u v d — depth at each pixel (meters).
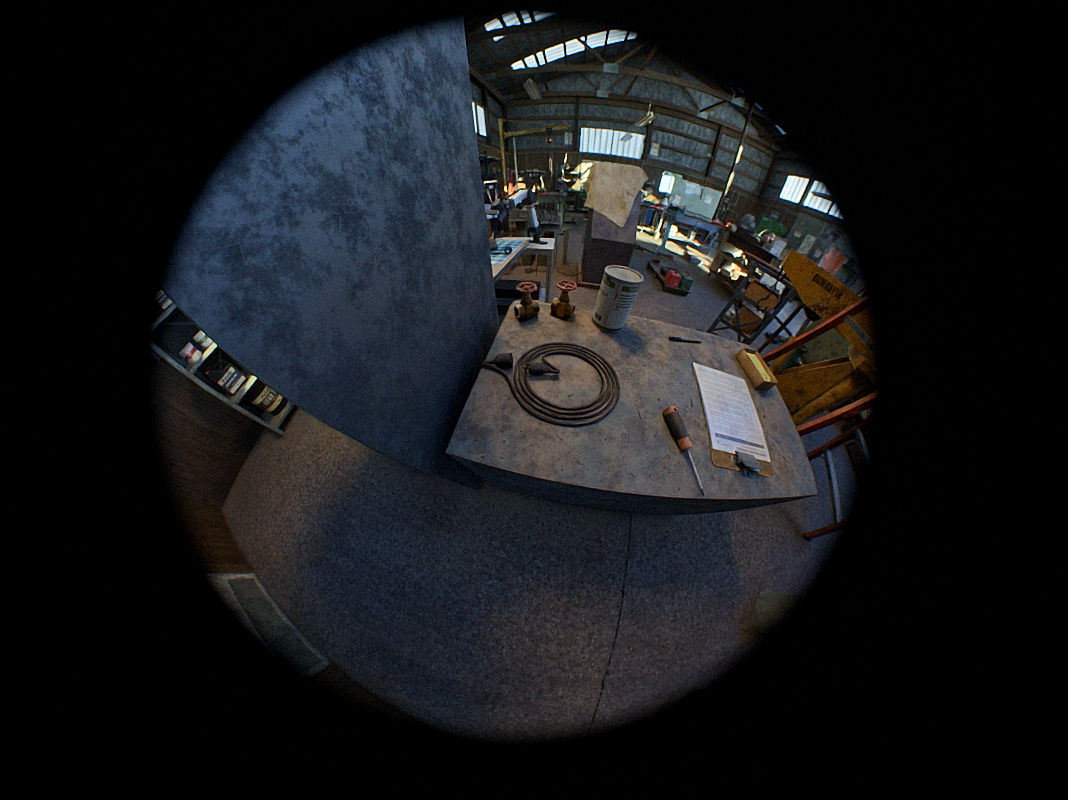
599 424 0.387
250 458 1.010
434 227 0.309
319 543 0.727
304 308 0.144
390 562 0.726
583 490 0.361
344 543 0.755
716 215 3.234
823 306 0.376
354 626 0.476
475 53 1.549
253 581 0.424
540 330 0.584
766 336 1.613
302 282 0.134
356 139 0.115
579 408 0.406
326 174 0.110
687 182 2.999
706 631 0.362
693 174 3.991
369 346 0.242
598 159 4.868
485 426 0.401
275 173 0.067
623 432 0.371
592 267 2.052
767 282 1.503
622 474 0.321
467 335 0.555
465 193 0.366
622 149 4.394
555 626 0.545
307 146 0.077
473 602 0.630
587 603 0.598
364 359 0.237
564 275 2.497
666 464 0.320
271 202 0.077
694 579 0.556
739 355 0.461
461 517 0.889
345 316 0.196
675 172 4.234
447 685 0.349
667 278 2.138
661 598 0.544
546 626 0.548
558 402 0.427
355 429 0.234
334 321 0.183
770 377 0.378
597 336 0.556
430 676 0.371
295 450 1.099
